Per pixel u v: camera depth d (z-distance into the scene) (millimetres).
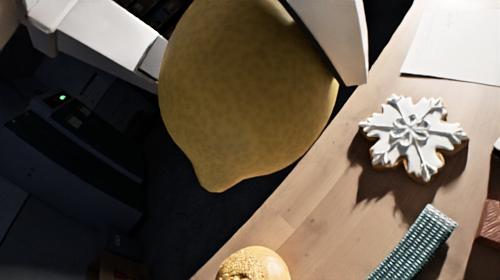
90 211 1915
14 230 1146
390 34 1448
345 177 185
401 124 165
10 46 1922
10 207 1254
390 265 111
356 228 152
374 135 180
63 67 3553
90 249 1720
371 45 1536
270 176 1479
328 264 149
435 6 207
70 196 1771
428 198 124
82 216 1889
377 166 163
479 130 114
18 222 1233
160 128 3963
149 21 3816
